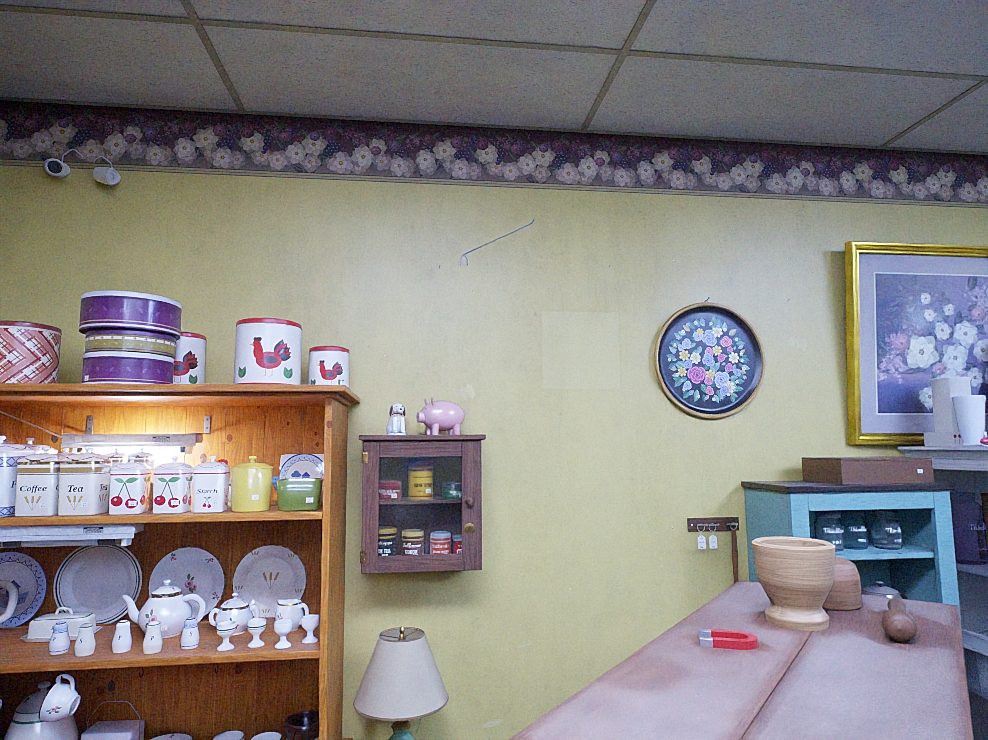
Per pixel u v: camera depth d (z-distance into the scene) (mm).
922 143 2457
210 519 1649
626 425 2231
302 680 1982
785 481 2219
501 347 2207
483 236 2244
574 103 2148
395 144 2241
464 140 2274
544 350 2225
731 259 2353
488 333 2207
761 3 1667
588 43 1829
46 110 2104
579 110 2193
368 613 2053
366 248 2187
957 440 2144
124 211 2100
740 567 2225
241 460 2033
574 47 1839
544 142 2312
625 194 2330
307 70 1948
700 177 2374
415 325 2178
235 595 1821
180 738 1875
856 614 930
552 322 2240
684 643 801
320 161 2200
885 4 1674
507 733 2065
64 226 2071
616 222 2313
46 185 2078
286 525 2028
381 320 2165
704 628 865
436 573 2094
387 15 1703
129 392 1633
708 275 2334
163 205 2118
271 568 1998
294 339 1834
